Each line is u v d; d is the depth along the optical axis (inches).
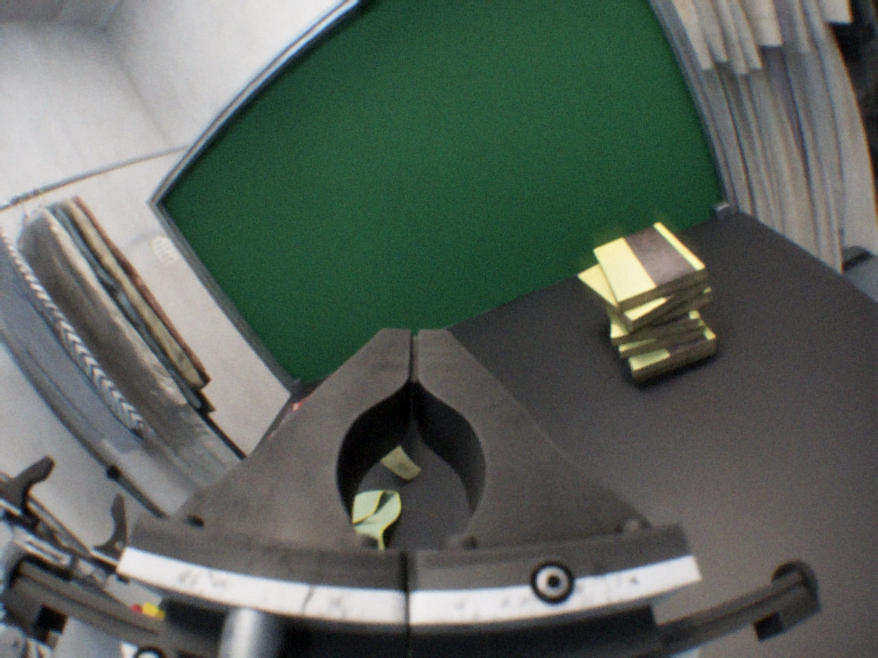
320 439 2.78
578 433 16.85
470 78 23.39
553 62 21.71
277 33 50.39
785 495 8.75
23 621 5.83
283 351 40.55
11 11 27.15
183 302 58.53
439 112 25.09
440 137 26.08
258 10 48.18
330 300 35.65
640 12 18.36
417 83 24.17
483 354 27.50
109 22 48.49
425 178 27.97
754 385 12.79
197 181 31.15
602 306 24.14
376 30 22.36
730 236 21.62
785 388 11.62
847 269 36.83
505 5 20.12
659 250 16.85
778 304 14.91
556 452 2.78
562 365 21.63
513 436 2.91
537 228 28.44
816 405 10.11
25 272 21.80
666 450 13.33
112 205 49.35
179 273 59.43
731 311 16.76
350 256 32.75
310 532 2.12
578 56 21.11
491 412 3.13
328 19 21.30
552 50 21.27
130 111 55.57
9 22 28.60
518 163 26.09
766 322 14.68
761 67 24.36
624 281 16.47
